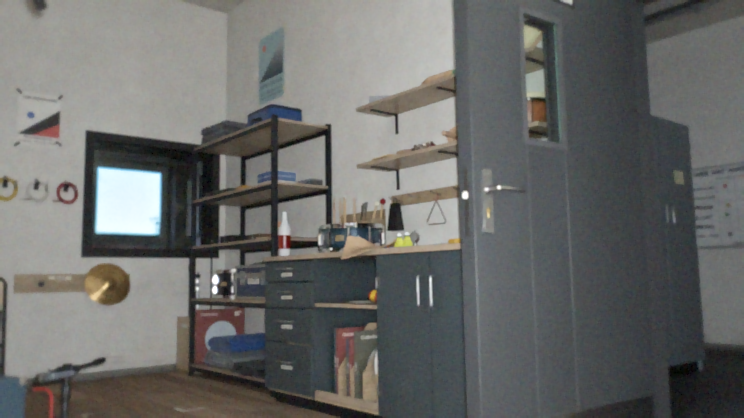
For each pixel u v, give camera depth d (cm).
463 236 218.1
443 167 373.9
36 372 474.6
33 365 473.8
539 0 247.2
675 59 681.7
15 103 483.4
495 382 212.1
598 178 257.8
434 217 377.1
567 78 252.5
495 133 224.6
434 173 379.3
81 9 521.7
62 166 500.4
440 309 283.5
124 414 365.1
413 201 388.7
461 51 224.0
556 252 237.6
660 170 477.2
